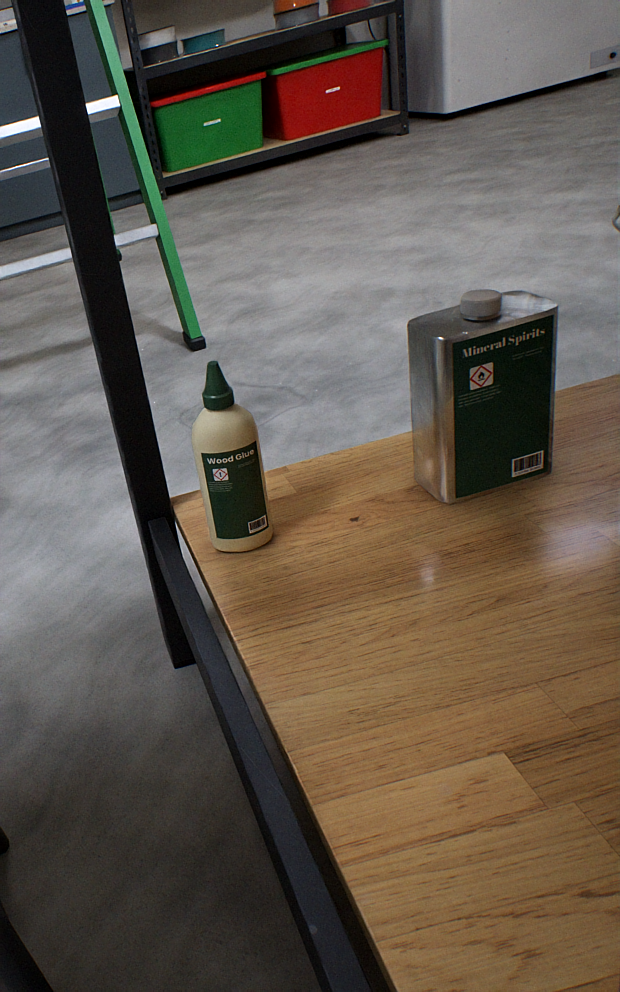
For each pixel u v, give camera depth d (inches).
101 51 67.56
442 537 26.59
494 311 25.68
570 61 135.06
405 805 18.43
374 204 99.63
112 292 27.62
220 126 134.22
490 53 132.76
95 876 27.63
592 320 56.54
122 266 102.11
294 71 131.57
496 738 19.41
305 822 27.55
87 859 28.28
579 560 24.12
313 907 16.91
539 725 19.45
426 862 17.15
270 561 27.63
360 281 75.42
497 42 132.14
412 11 137.98
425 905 16.38
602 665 20.57
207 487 27.43
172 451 54.01
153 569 32.97
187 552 43.26
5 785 32.08
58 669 37.42
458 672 21.46
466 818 17.81
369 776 19.31
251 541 28.13
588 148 99.18
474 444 27.05
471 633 22.57
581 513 26.01
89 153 25.52
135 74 126.87
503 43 132.34
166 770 30.86
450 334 25.42
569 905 15.75
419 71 140.85
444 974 15.20
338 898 25.01
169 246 68.08
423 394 27.23
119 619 39.60
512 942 15.41
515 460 27.62
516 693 20.43
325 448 49.55
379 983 22.64
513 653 21.59
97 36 67.17
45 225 137.40
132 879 27.20
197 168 134.46
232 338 70.13
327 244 88.93
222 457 26.55
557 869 16.40
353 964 15.76
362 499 29.61
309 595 25.60
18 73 125.15
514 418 26.86
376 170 116.77
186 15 146.18
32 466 57.08
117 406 29.53
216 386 25.81
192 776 30.33
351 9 129.07
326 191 112.36
